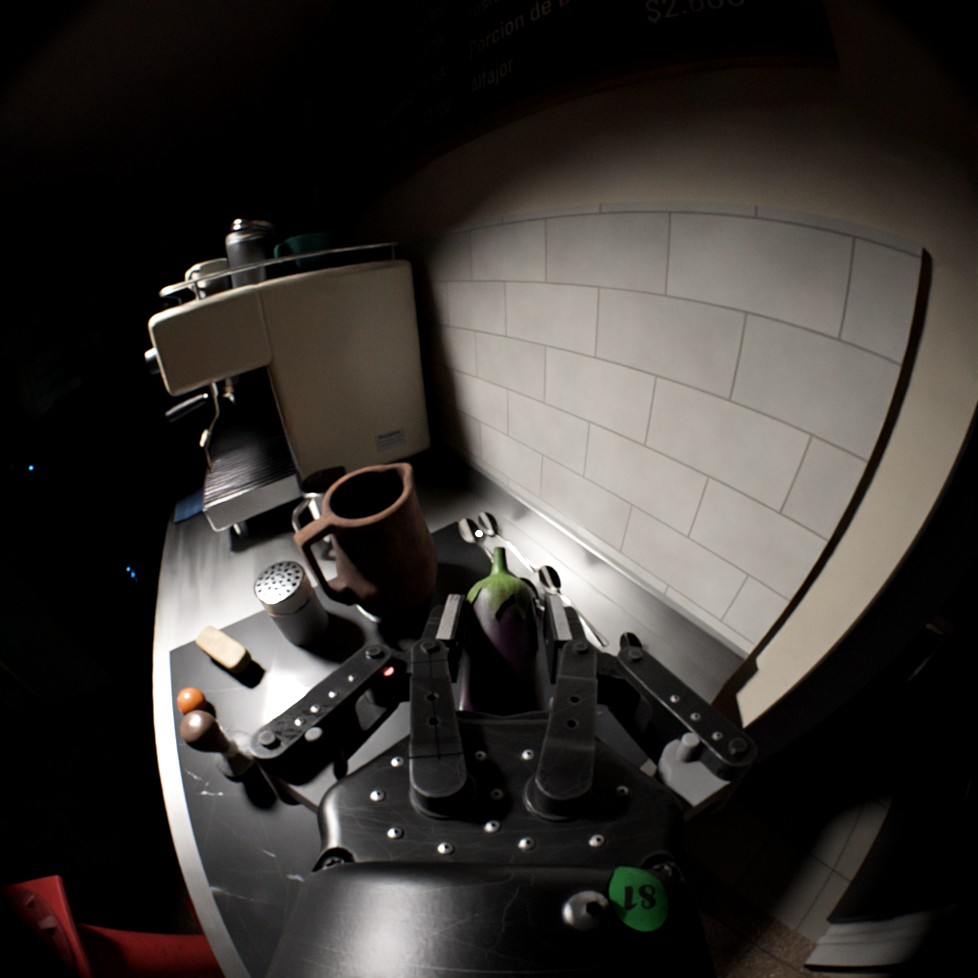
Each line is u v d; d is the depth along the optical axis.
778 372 0.212
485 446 0.612
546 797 0.056
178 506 0.673
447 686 0.092
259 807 0.231
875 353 0.143
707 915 0.422
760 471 0.252
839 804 0.544
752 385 0.235
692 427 0.296
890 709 0.729
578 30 0.164
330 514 0.362
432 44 0.287
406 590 0.401
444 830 0.053
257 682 0.358
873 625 0.179
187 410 0.580
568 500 0.483
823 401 0.189
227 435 0.765
